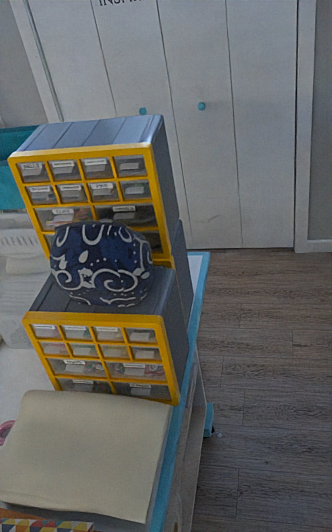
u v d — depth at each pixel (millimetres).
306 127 2254
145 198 893
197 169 2526
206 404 1829
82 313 880
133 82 2284
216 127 2358
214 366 2170
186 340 1062
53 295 938
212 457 1823
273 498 1669
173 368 931
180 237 1075
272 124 2300
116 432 878
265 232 2710
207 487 1735
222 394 2044
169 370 910
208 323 2391
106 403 914
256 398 2003
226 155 2446
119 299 859
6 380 1109
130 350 896
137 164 840
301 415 1909
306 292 2464
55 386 1022
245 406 1980
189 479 1602
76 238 819
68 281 850
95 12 2112
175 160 2514
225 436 1885
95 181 881
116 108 2384
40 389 1073
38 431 904
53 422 917
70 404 929
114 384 981
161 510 821
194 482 1592
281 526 1593
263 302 2452
